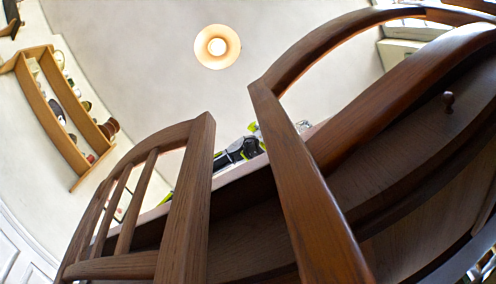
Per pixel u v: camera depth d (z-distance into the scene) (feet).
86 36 5.118
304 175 0.465
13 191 2.138
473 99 0.564
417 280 1.269
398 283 1.395
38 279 1.719
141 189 0.860
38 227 2.433
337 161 0.470
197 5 5.155
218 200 1.045
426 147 0.622
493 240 0.906
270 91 0.945
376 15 0.818
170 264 0.438
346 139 0.464
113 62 5.693
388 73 0.497
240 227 0.983
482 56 0.674
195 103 6.547
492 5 0.372
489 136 0.479
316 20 5.468
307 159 0.498
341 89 6.497
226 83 6.306
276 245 0.783
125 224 0.699
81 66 5.581
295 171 0.492
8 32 2.458
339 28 0.882
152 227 1.147
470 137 0.510
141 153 1.172
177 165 7.585
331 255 0.288
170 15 5.223
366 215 0.626
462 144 0.521
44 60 3.691
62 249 2.753
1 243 1.290
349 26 0.859
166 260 0.456
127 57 5.679
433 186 0.557
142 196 0.842
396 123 0.886
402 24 4.334
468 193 0.786
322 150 0.504
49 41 4.215
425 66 0.406
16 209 2.054
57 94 4.227
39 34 4.051
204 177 0.784
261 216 0.974
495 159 0.690
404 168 0.631
